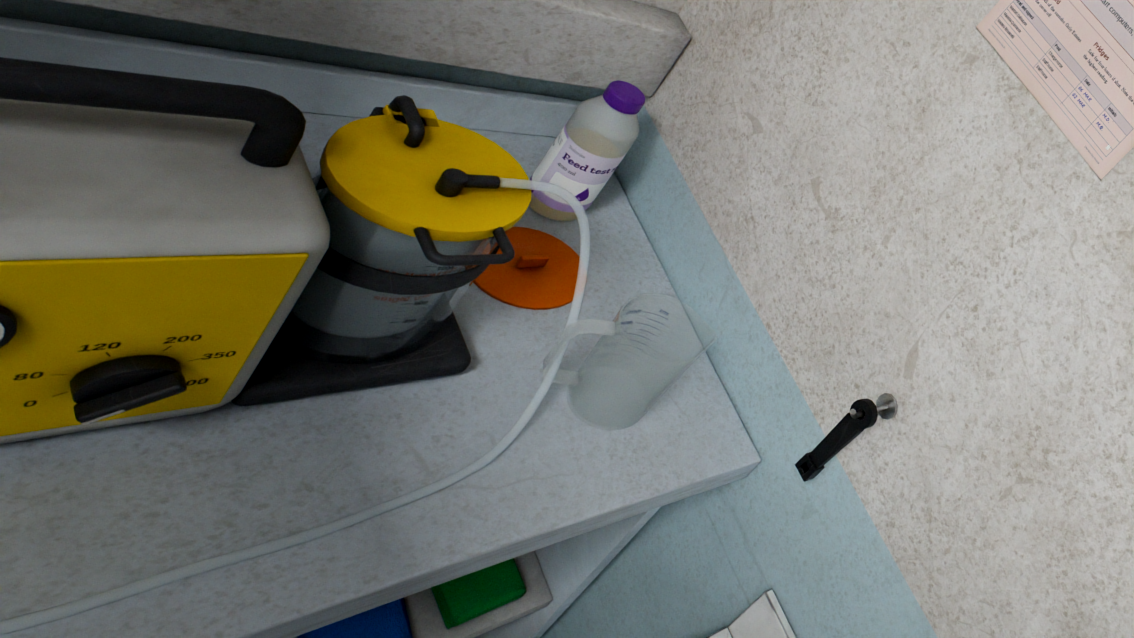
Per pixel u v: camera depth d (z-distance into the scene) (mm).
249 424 601
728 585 924
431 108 870
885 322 821
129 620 503
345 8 710
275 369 609
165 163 488
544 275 854
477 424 707
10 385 476
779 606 877
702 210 960
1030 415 738
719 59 952
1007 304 752
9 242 423
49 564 498
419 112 641
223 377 557
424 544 622
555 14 833
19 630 475
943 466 783
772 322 899
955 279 781
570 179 885
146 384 508
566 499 717
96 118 481
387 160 593
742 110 931
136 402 503
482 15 787
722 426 890
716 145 951
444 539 633
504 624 1068
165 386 510
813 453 804
